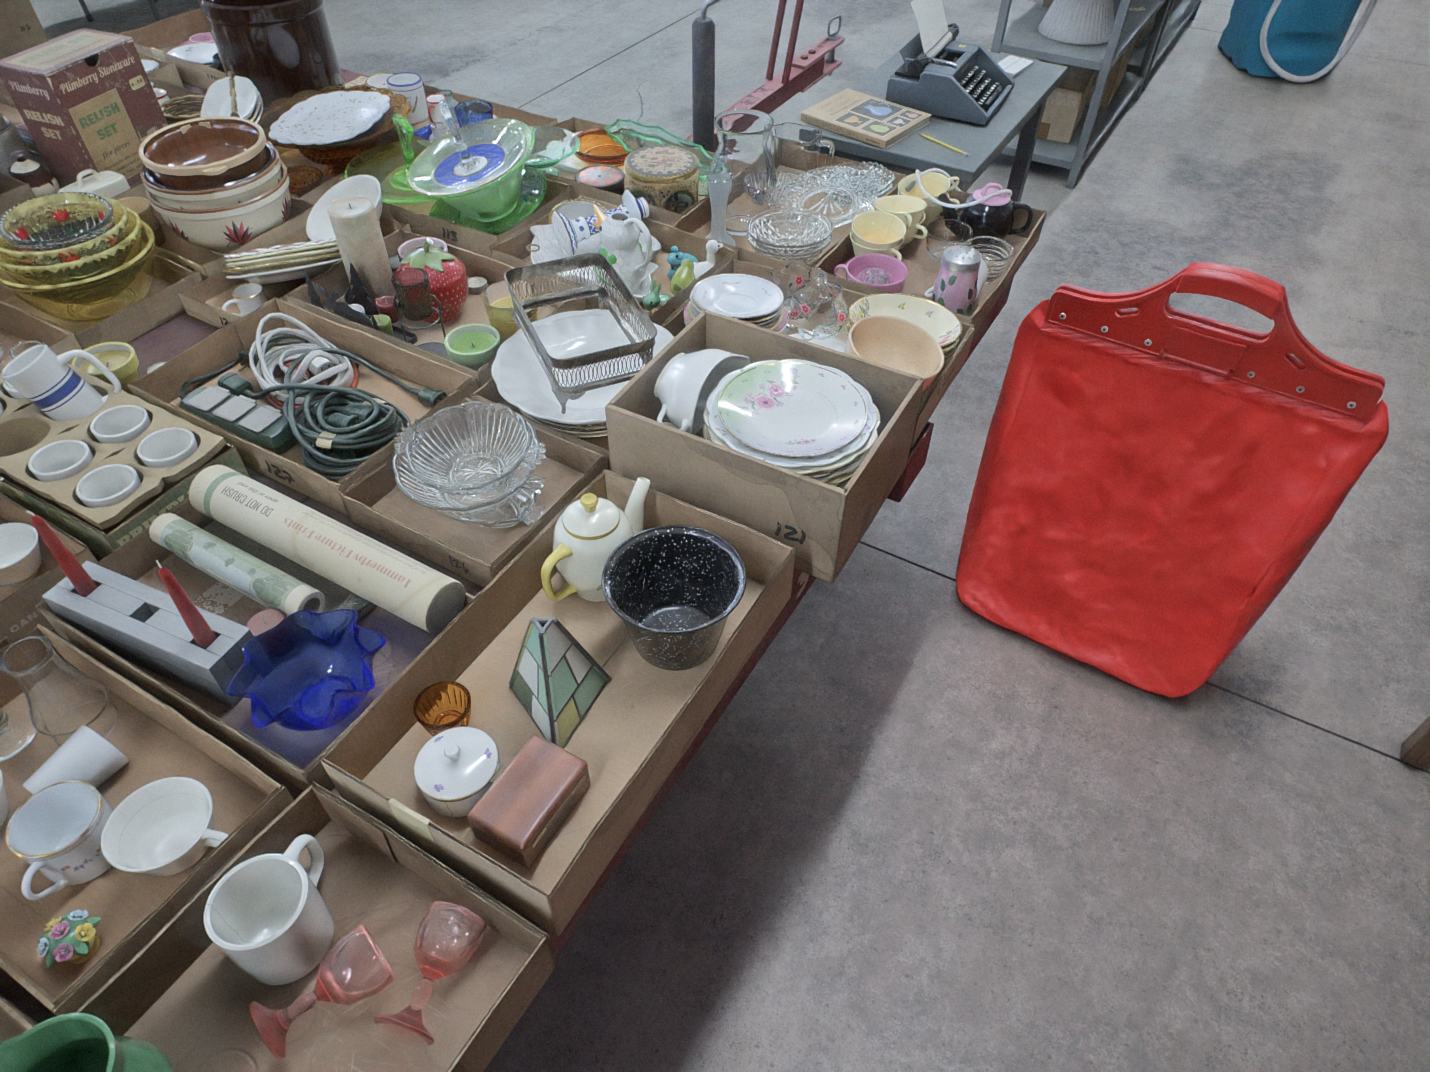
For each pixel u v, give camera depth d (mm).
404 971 872
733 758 1930
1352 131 4078
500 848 934
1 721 1058
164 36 2483
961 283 1526
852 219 1882
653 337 1302
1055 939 1681
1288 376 1626
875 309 1532
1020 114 2523
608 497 1255
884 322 1415
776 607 1149
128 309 1550
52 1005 796
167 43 2496
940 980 1631
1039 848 1800
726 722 1989
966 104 2441
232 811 983
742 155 3902
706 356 1264
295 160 2044
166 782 942
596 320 1512
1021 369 1880
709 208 1856
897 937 1681
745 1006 1599
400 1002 854
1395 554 2343
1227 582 1850
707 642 1063
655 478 1251
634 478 1274
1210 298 3156
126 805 926
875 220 1734
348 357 1490
